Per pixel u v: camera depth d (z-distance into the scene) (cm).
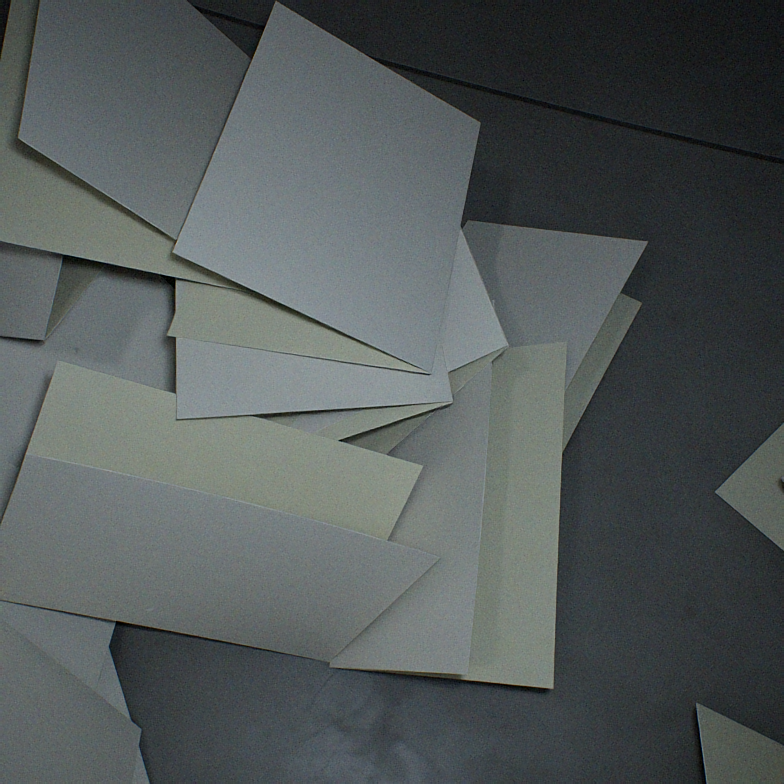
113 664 41.3
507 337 45.2
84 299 44.6
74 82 33.8
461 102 54.7
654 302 49.8
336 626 38.9
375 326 35.0
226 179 34.7
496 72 55.7
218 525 33.0
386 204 38.1
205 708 40.8
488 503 40.3
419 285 37.0
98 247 35.5
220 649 41.8
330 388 35.6
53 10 34.7
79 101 33.5
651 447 46.4
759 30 57.4
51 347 43.9
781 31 57.4
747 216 52.1
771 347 48.9
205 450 36.2
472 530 35.0
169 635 42.0
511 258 48.3
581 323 43.9
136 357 45.4
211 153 39.0
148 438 35.5
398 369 35.5
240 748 40.2
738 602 43.5
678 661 42.3
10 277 40.3
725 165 53.5
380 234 37.2
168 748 40.2
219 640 42.0
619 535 44.5
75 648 39.4
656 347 48.7
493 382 42.2
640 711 41.4
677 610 43.2
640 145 53.9
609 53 56.5
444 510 36.9
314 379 35.8
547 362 41.1
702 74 56.0
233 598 37.1
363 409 37.4
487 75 55.6
